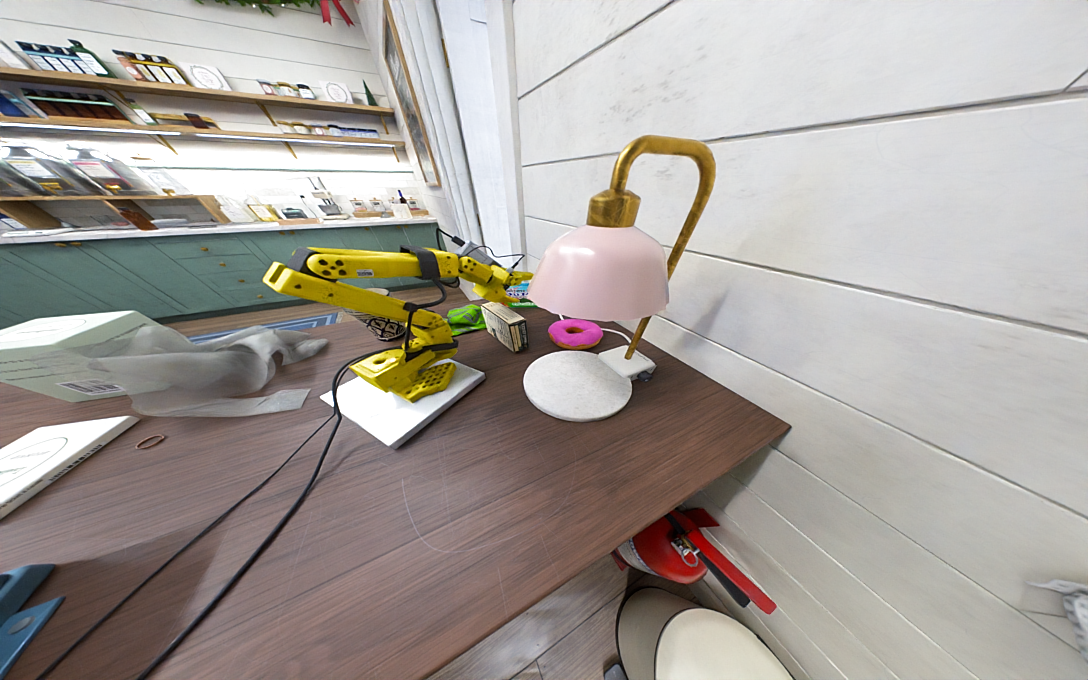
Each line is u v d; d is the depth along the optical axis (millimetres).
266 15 1544
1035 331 154
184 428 293
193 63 1555
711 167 175
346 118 1977
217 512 218
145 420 303
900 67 158
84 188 1591
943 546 228
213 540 201
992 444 184
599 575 731
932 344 189
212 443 276
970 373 180
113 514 216
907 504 238
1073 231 135
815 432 282
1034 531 183
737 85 225
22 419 303
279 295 2200
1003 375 169
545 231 634
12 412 313
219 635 159
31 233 1442
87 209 1761
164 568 186
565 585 712
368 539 202
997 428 179
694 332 372
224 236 1784
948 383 190
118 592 175
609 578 725
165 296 1882
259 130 1842
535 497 229
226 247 1830
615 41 302
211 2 1448
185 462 257
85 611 167
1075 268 138
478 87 1089
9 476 233
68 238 1489
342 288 202
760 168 234
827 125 193
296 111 1851
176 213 1945
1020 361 162
